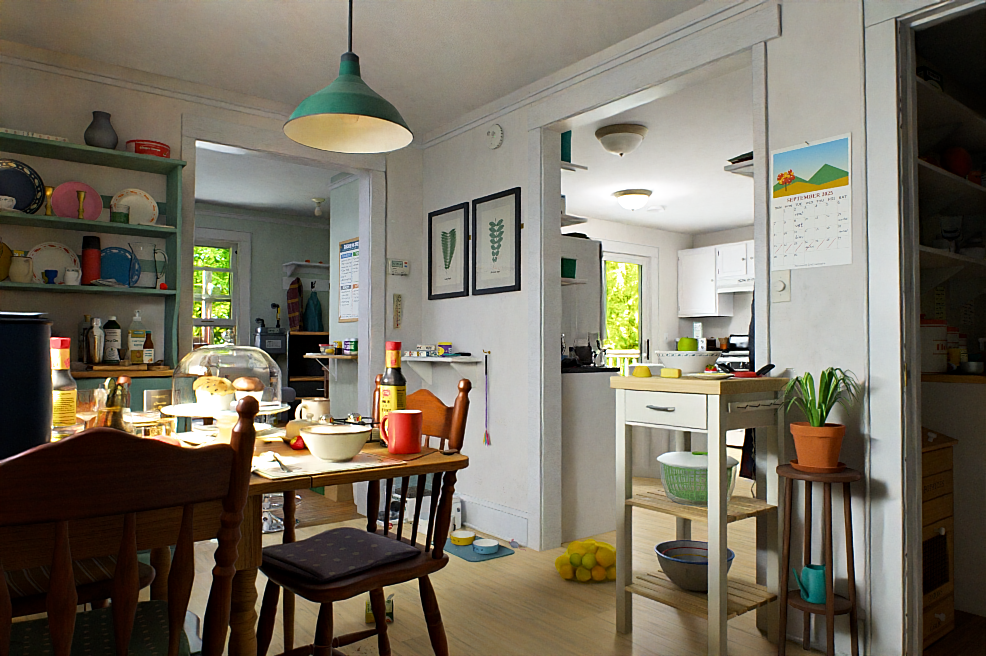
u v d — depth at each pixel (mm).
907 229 2100
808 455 2092
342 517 4007
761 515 2418
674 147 4583
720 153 4718
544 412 3376
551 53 3131
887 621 2080
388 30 2907
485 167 3783
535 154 3420
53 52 3095
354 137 1980
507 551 3340
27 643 1161
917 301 2108
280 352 6593
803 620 2226
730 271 7327
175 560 1060
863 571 2157
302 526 3803
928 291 3128
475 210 3826
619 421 2409
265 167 5107
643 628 2423
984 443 2525
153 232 3190
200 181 5532
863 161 2151
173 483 1036
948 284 3282
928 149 2860
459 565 3133
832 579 2016
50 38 2969
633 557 3257
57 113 3101
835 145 2246
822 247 2276
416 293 4262
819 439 2067
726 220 7159
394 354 1717
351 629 2410
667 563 2314
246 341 6586
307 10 2733
